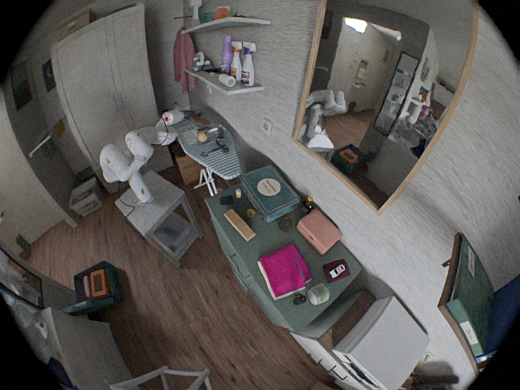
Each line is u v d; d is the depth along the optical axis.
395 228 0.493
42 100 0.568
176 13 1.154
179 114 0.810
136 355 0.680
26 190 0.603
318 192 0.788
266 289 0.604
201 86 1.531
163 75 1.685
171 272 1.271
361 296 0.667
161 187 1.049
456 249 0.239
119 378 0.354
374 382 0.267
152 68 1.523
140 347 0.748
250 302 1.201
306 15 0.400
